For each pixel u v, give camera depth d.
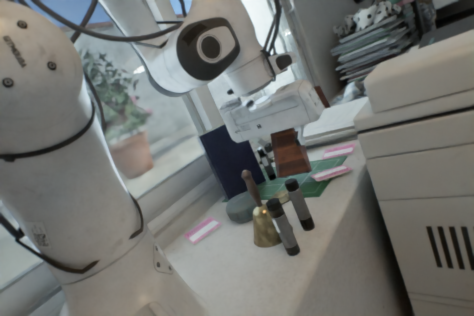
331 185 0.559
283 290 0.354
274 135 0.603
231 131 0.609
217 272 0.449
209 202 0.734
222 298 0.387
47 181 0.251
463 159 0.369
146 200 0.660
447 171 0.386
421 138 0.386
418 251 0.463
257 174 0.717
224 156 0.686
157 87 0.528
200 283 0.441
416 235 0.452
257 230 0.464
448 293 0.466
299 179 0.645
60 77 0.214
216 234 0.572
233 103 0.581
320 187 0.565
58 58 0.213
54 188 0.257
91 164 0.278
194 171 0.778
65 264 0.280
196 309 0.355
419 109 0.372
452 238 0.422
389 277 0.581
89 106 0.269
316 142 0.787
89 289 0.286
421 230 0.444
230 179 0.698
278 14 0.384
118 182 0.318
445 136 0.369
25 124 0.210
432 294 0.484
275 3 0.365
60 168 0.253
